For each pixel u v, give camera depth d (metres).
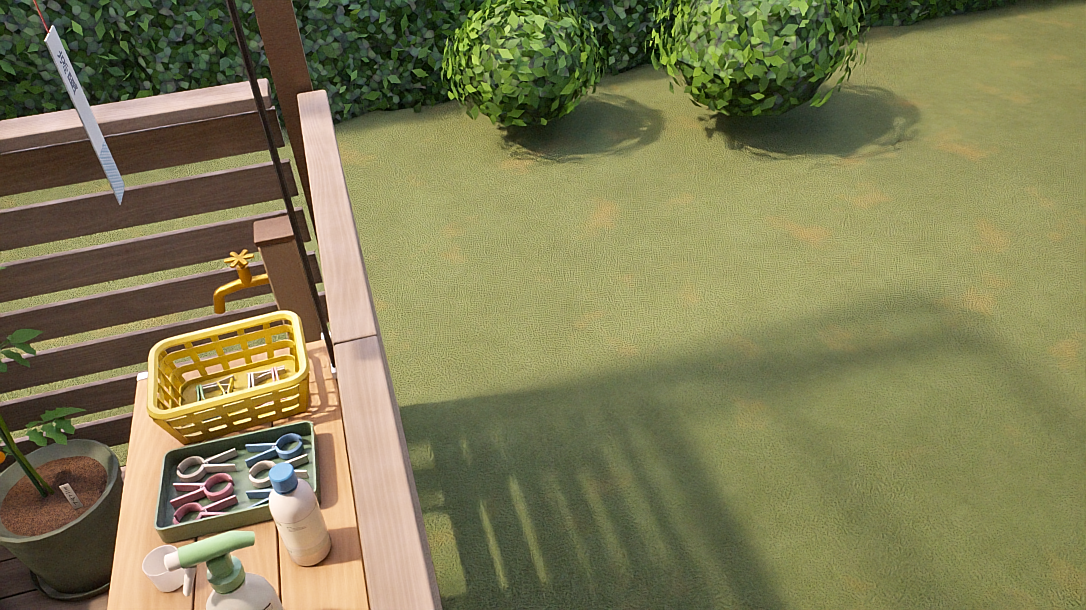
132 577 1.059
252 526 1.112
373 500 0.898
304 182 1.887
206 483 1.149
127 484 1.180
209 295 2.076
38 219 1.834
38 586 2.050
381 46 3.865
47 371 2.074
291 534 1.010
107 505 1.948
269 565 1.063
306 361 1.236
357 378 1.049
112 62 3.602
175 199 1.897
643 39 4.214
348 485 1.159
